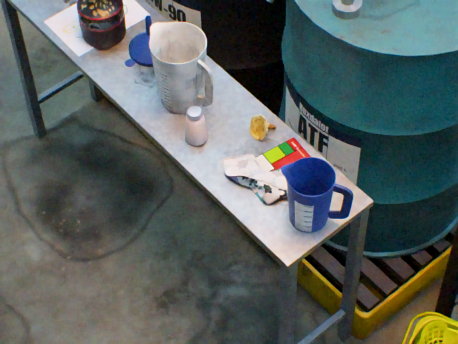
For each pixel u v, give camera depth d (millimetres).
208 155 2830
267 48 3315
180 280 3426
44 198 3612
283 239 2679
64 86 3677
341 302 3142
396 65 2620
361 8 2691
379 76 2661
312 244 2669
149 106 2926
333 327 3323
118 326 3337
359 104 2766
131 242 3510
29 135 3766
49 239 3521
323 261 3283
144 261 3468
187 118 2781
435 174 3004
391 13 2679
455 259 2985
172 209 3580
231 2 3139
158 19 3109
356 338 3301
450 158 2978
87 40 3035
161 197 3608
